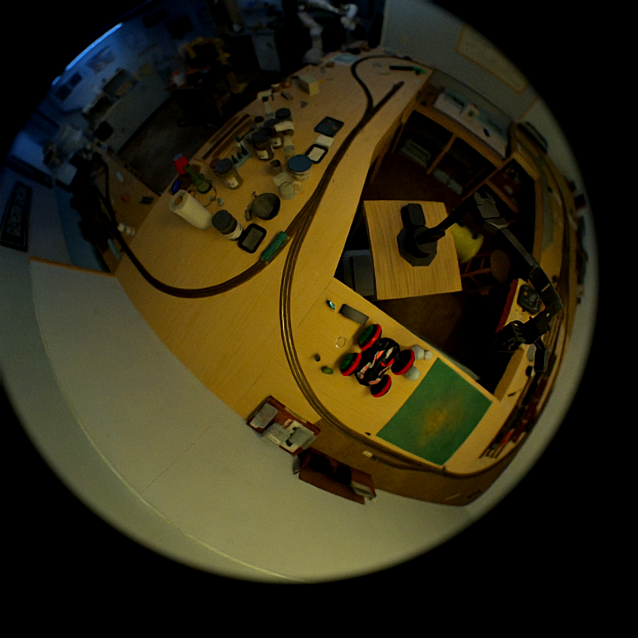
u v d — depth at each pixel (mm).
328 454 651
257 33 1684
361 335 702
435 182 1823
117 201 1062
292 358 745
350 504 436
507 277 1051
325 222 820
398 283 769
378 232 814
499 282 1090
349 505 429
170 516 172
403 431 622
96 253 958
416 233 711
